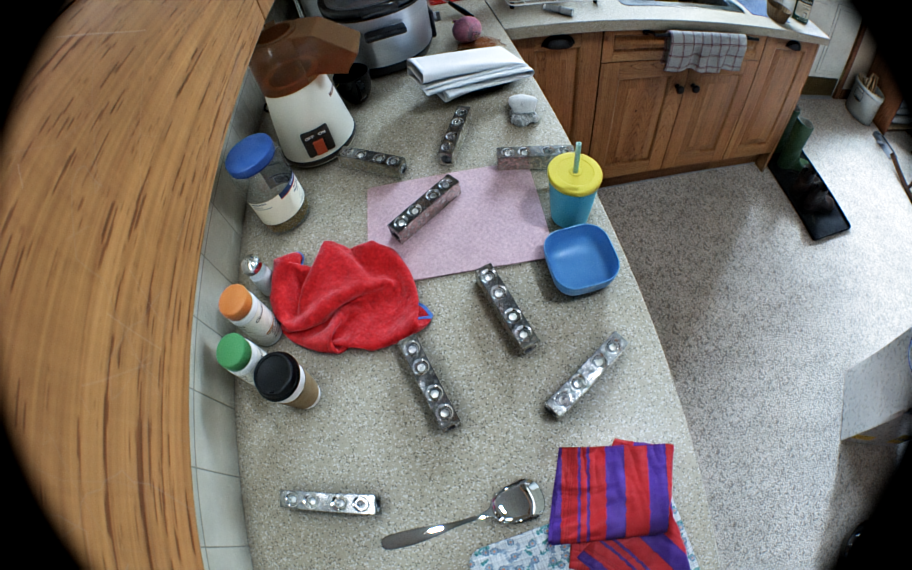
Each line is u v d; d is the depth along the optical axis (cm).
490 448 52.6
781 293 148.5
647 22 100.6
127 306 6.2
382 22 79.1
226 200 70.4
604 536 43.3
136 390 5.9
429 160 77.8
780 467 114.9
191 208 9.1
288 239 72.9
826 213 163.0
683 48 102.7
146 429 5.8
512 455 51.9
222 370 57.9
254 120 88.3
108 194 5.9
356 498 48.1
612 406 53.2
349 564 46.1
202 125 10.0
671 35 100.0
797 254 155.8
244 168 59.1
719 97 134.1
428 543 47.1
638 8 103.2
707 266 159.7
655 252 165.8
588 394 54.5
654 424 51.1
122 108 6.4
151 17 7.1
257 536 48.4
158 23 7.5
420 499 50.2
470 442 53.3
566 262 63.9
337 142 77.9
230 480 50.2
